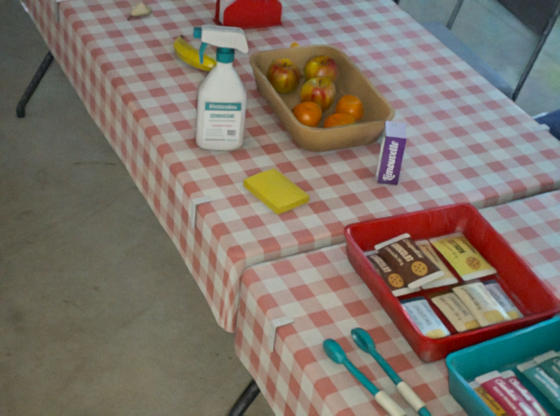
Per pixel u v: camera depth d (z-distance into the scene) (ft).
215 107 6.236
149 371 8.248
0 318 8.566
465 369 5.004
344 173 6.372
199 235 6.065
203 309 8.867
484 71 9.474
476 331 5.065
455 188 6.351
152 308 8.821
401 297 5.498
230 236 5.790
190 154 6.386
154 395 8.054
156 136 6.510
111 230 9.594
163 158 6.371
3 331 8.452
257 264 5.624
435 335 5.216
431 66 7.538
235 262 5.708
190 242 6.226
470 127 6.924
